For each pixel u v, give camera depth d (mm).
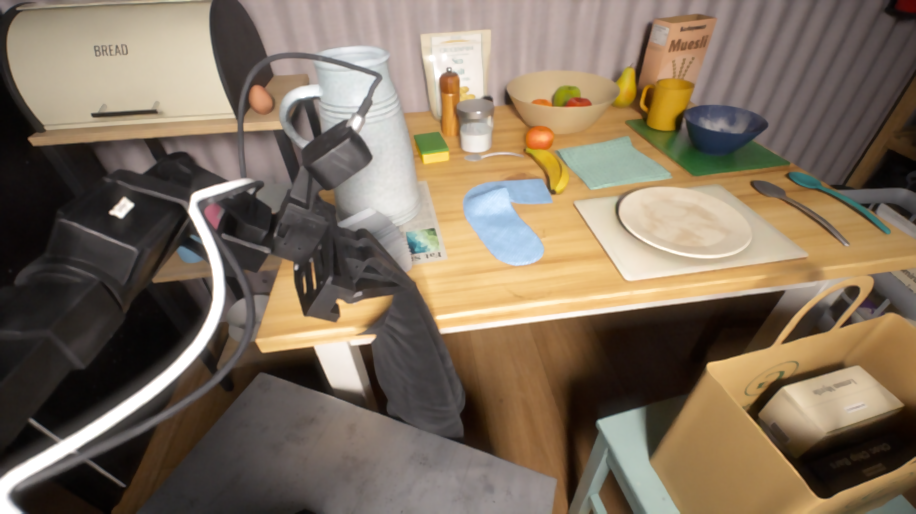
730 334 1418
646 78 1047
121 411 169
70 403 913
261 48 945
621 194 755
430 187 794
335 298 303
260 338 516
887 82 1302
